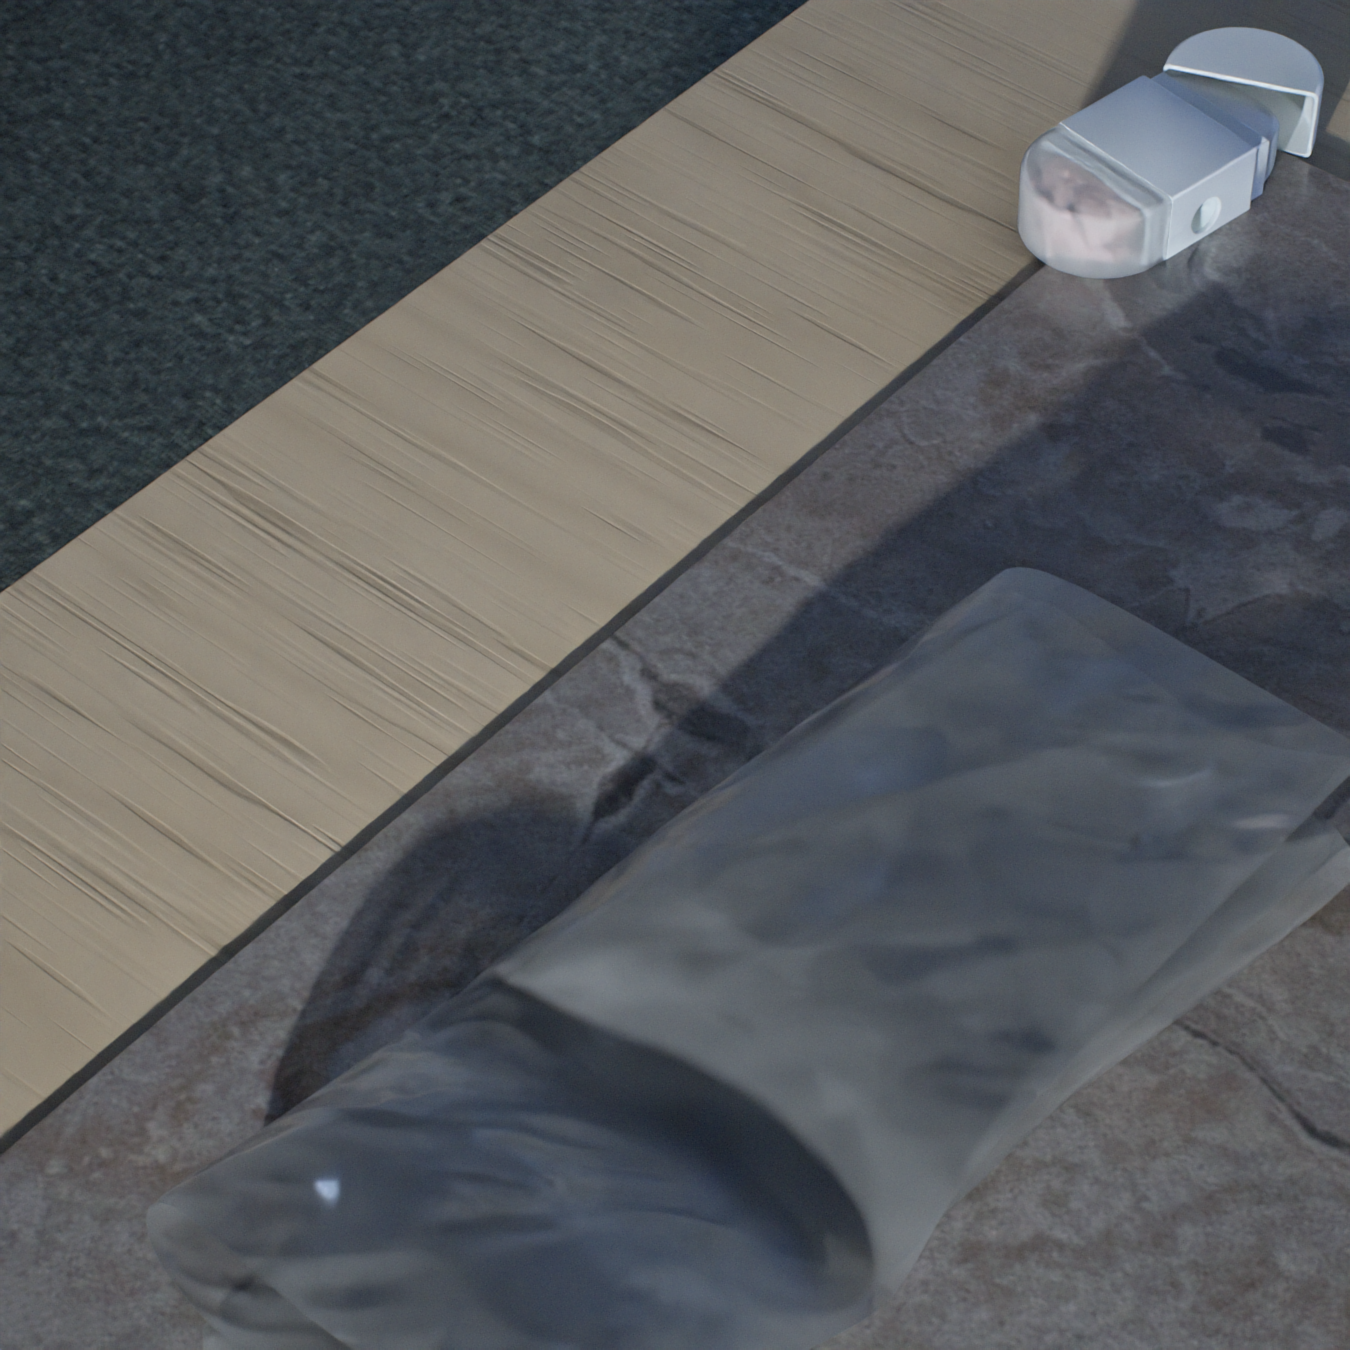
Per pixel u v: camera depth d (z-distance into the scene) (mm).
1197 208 634
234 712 560
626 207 651
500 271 638
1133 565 580
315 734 556
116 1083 504
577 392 615
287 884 534
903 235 646
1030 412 607
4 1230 486
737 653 566
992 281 637
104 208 1835
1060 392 611
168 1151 496
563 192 654
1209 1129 499
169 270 1799
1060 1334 475
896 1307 478
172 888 534
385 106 1898
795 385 616
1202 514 589
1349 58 685
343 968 519
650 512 593
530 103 1901
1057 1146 497
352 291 1788
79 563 584
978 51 686
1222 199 638
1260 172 644
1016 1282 480
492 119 1891
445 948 522
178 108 1896
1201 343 620
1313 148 665
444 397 613
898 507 590
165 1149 496
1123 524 587
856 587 576
